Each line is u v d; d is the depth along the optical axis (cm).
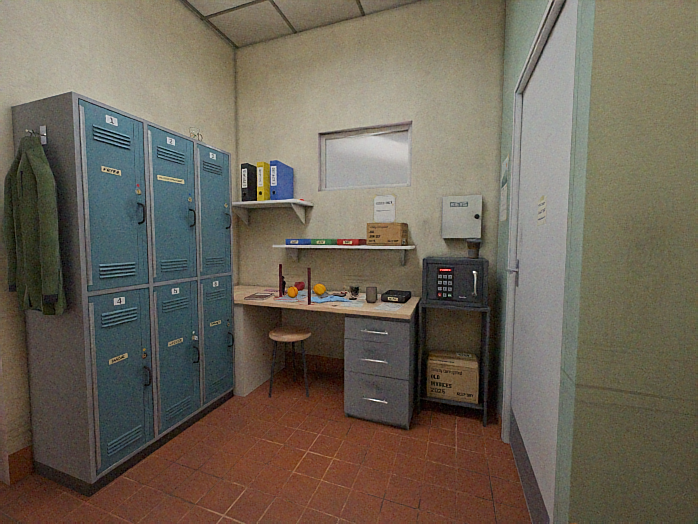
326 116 251.5
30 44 145.6
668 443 68.7
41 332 141.6
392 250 239.0
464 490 140.9
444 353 218.6
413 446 171.0
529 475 128.7
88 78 168.8
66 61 159.1
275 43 263.8
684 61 64.2
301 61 256.4
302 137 260.0
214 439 176.4
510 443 170.9
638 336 69.5
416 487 142.6
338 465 156.4
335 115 248.8
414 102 227.1
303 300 214.6
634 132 67.7
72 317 133.0
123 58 186.1
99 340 137.0
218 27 250.2
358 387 192.8
